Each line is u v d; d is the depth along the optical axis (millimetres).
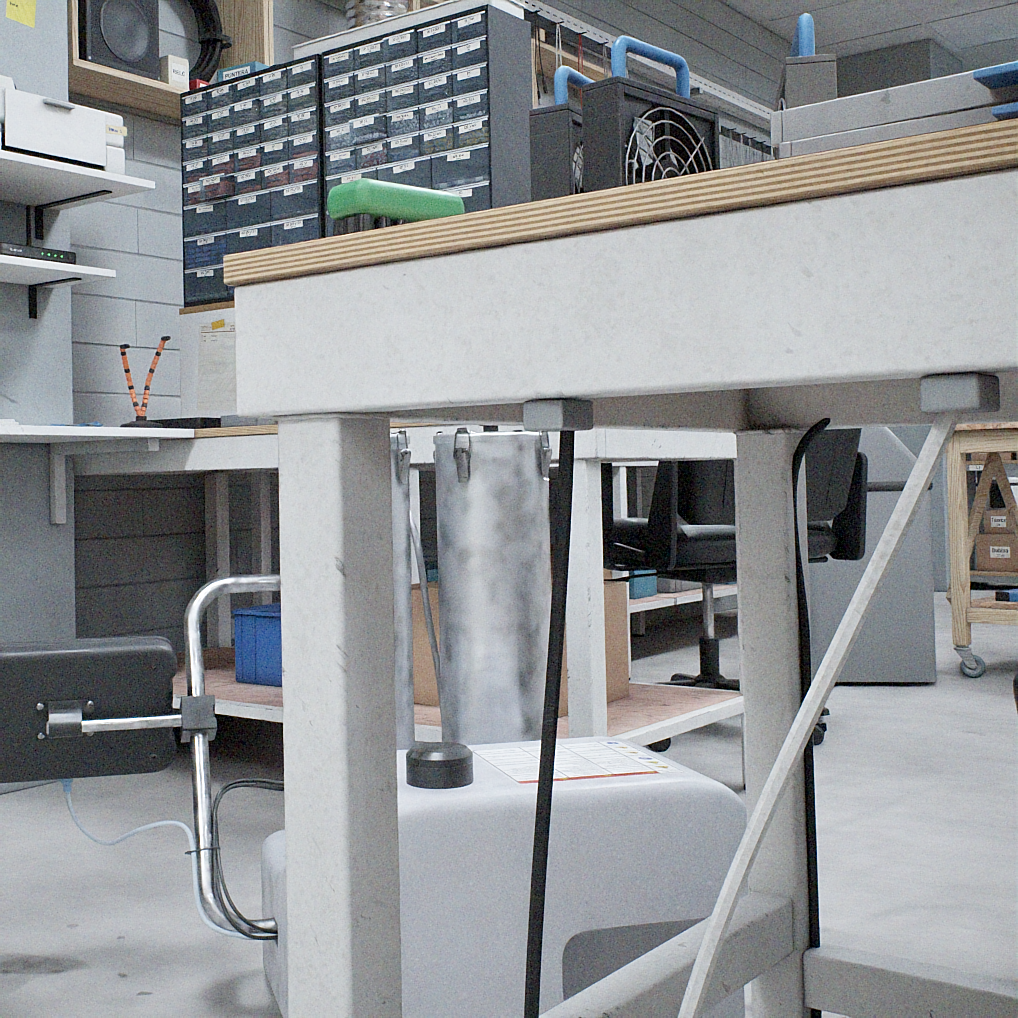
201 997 1755
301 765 790
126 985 1802
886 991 1202
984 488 4505
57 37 3118
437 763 1316
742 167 607
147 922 2060
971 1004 1157
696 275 625
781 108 962
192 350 3335
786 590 1259
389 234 736
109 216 3701
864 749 3226
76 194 2939
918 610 4139
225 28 4012
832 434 3304
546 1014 993
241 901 2154
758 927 1194
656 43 6195
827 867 2272
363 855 780
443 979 1270
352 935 770
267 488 3895
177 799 2861
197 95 3349
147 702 1788
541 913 707
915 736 3371
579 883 1304
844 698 3955
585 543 2304
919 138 558
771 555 1269
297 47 3150
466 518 1760
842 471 3334
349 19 4075
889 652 4147
